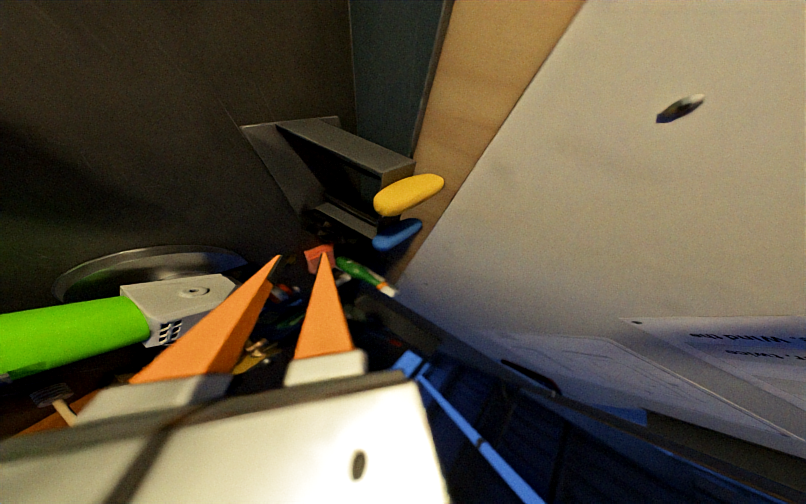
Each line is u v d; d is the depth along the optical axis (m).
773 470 0.262
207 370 0.066
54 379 0.208
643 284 0.171
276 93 0.147
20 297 0.138
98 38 0.087
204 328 0.079
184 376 0.062
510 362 0.707
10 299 0.135
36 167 0.102
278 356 3.526
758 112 0.080
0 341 0.100
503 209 0.186
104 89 0.098
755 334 0.152
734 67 0.075
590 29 0.085
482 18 0.117
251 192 0.195
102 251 0.149
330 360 0.068
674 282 0.155
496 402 2.486
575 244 0.175
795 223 0.098
